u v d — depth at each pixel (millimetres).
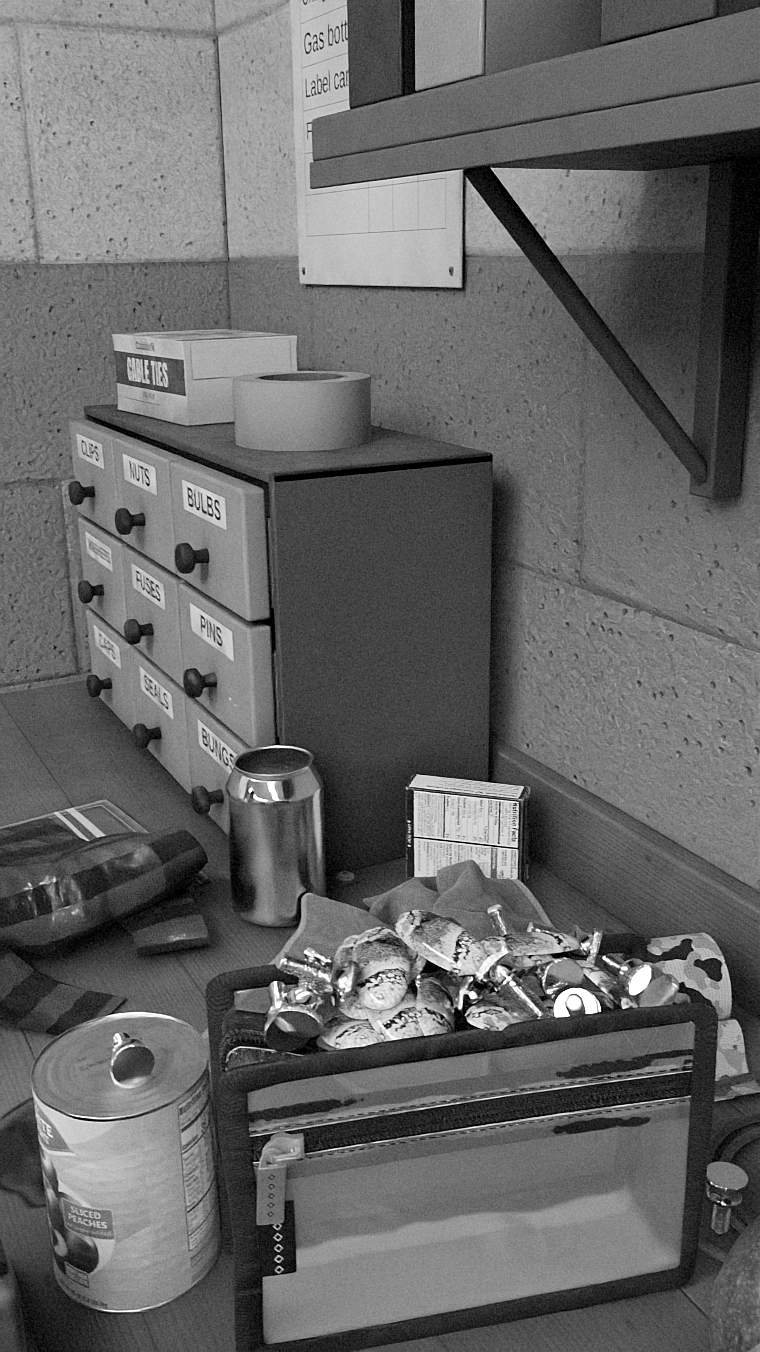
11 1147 643
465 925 748
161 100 1289
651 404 671
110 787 1085
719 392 684
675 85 402
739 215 657
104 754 1158
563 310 840
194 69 1295
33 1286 556
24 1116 667
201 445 943
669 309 746
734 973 753
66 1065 544
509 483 933
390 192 1009
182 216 1331
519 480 920
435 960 508
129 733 1209
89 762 1140
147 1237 531
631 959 536
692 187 713
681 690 791
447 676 921
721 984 703
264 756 866
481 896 785
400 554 874
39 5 1214
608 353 650
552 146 463
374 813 925
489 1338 526
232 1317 538
